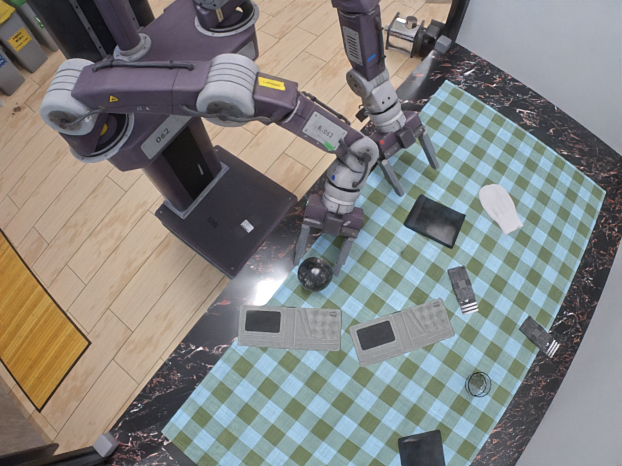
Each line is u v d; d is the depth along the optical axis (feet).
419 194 3.059
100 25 2.252
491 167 3.137
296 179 5.880
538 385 2.544
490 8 3.026
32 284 5.385
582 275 2.810
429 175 3.115
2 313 5.227
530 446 2.351
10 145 6.333
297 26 7.015
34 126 6.449
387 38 6.439
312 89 6.455
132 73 1.767
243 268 2.890
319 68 6.617
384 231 2.961
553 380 2.549
